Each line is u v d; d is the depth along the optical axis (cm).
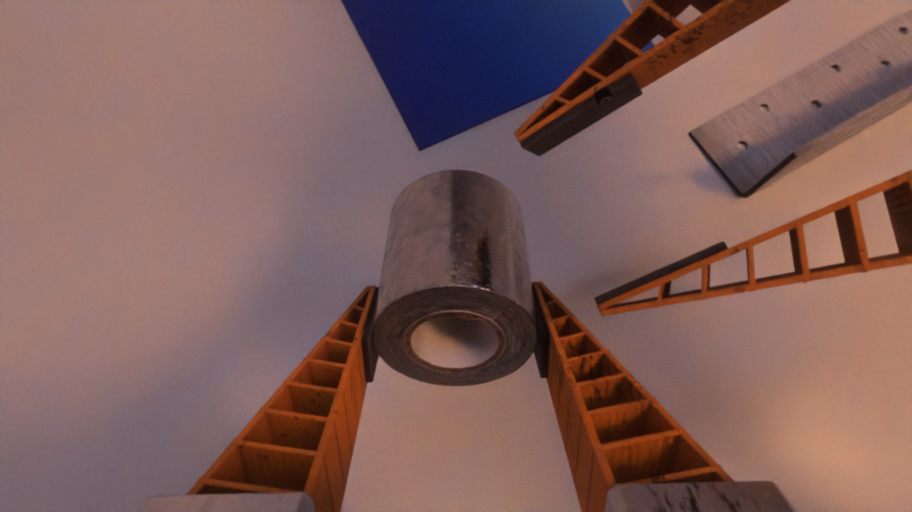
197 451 24.6
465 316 13.2
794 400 24.1
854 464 23.2
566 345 13.3
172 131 30.3
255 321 26.5
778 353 24.8
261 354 25.9
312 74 31.1
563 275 26.5
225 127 30.2
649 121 29.1
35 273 27.9
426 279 12.8
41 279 27.7
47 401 25.7
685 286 26.0
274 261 27.4
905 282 25.6
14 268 28.0
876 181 27.3
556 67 30.2
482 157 28.8
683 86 29.7
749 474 23.2
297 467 9.8
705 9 12.6
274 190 28.8
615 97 12.9
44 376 26.1
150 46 32.3
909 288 25.5
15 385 26.0
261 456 9.9
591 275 26.4
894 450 23.3
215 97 30.9
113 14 33.2
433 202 15.1
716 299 25.8
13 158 30.2
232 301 26.9
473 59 30.6
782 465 23.3
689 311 25.6
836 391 24.2
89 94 31.4
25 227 28.7
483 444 24.1
